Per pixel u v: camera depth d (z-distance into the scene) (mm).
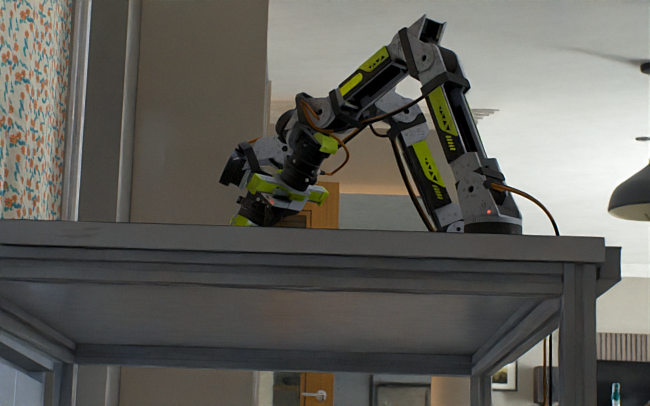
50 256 1946
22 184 2857
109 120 4456
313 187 2829
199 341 3052
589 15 6068
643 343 12004
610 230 10658
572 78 6957
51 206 3228
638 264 12038
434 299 2326
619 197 6501
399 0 5962
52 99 3172
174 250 1947
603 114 7567
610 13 6036
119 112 4461
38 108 3053
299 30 6381
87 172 4423
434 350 3079
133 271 1942
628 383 11861
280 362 3159
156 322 2748
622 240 11032
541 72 6877
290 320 2652
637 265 12059
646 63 6675
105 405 4298
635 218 6786
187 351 3163
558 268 1940
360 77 2663
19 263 1954
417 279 1938
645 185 6435
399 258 1944
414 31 2597
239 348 3165
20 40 2873
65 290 2359
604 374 11870
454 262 1942
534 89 7158
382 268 1942
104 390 4300
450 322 2607
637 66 6738
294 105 7543
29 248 1949
